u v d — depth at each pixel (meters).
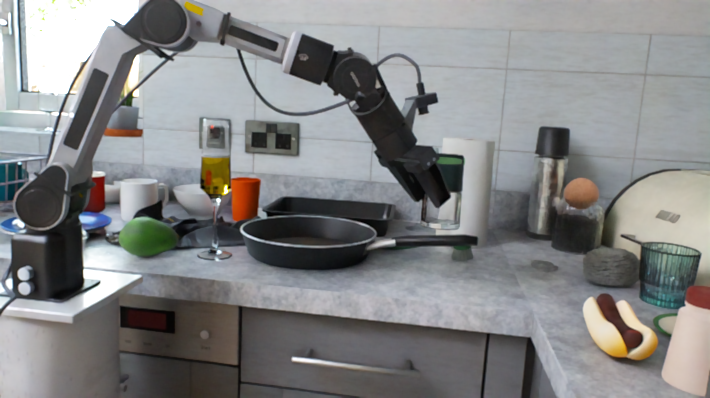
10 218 1.110
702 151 1.292
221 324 0.908
